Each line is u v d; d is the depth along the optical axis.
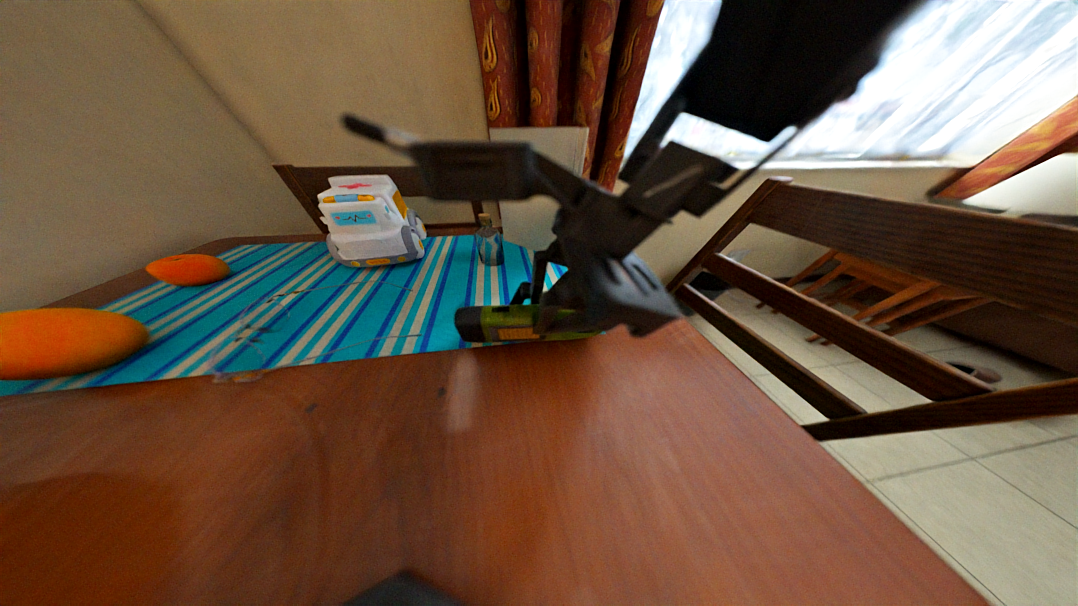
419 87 0.544
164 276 0.281
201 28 0.439
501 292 0.304
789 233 0.345
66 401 0.178
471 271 0.351
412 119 0.590
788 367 0.353
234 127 0.534
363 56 0.494
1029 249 0.194
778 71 0.068
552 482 0.138
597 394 0.186
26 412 0.170
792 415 0.802
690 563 0.112
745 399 0.183
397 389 0.188
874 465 0.681
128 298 0.287
